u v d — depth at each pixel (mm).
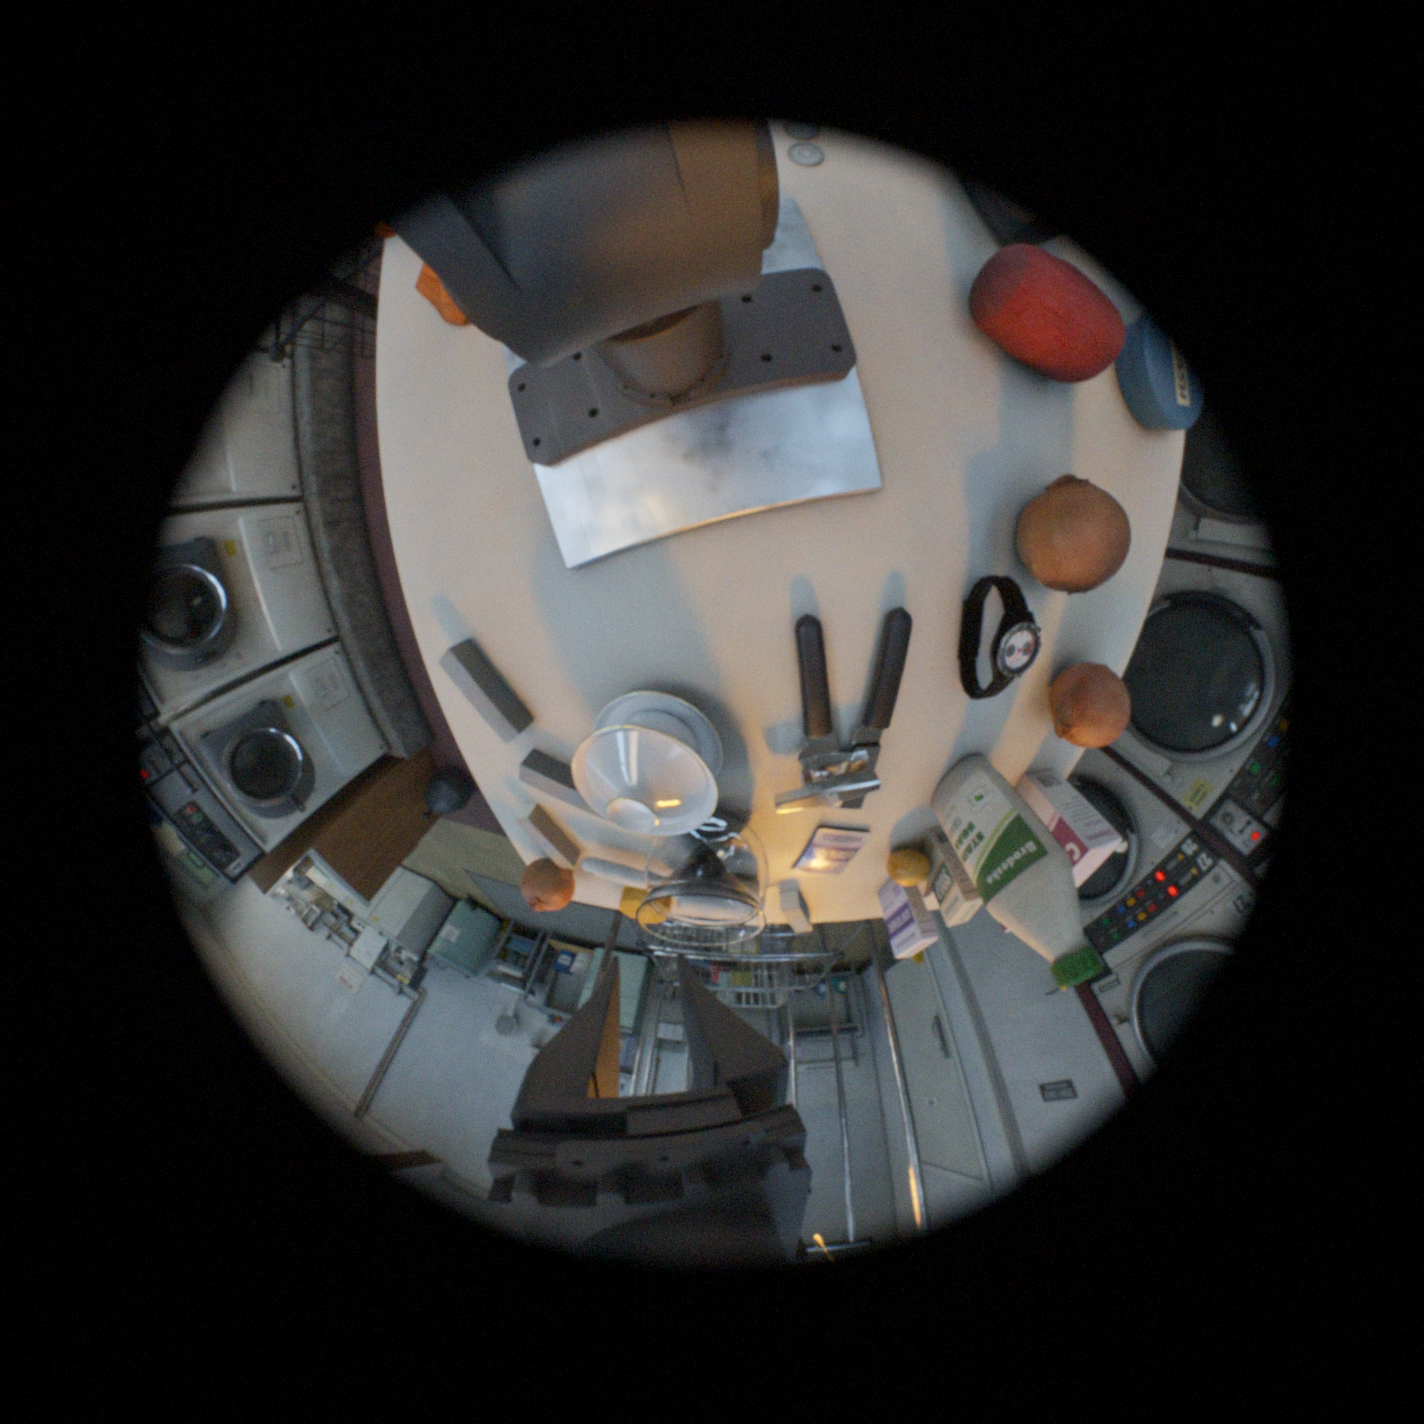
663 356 85
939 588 178
